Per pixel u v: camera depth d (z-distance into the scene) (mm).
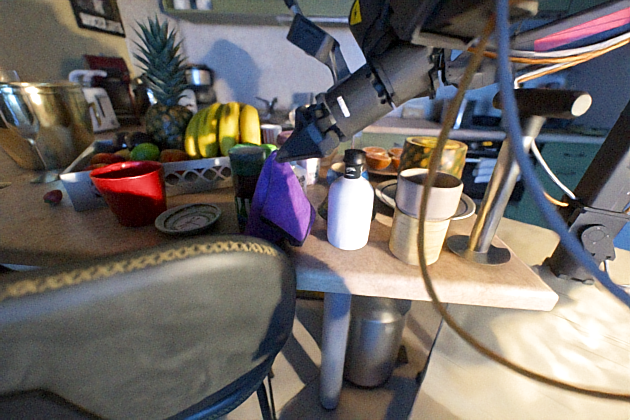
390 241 364
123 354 187
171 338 203
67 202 470
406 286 317
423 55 219
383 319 826
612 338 339
